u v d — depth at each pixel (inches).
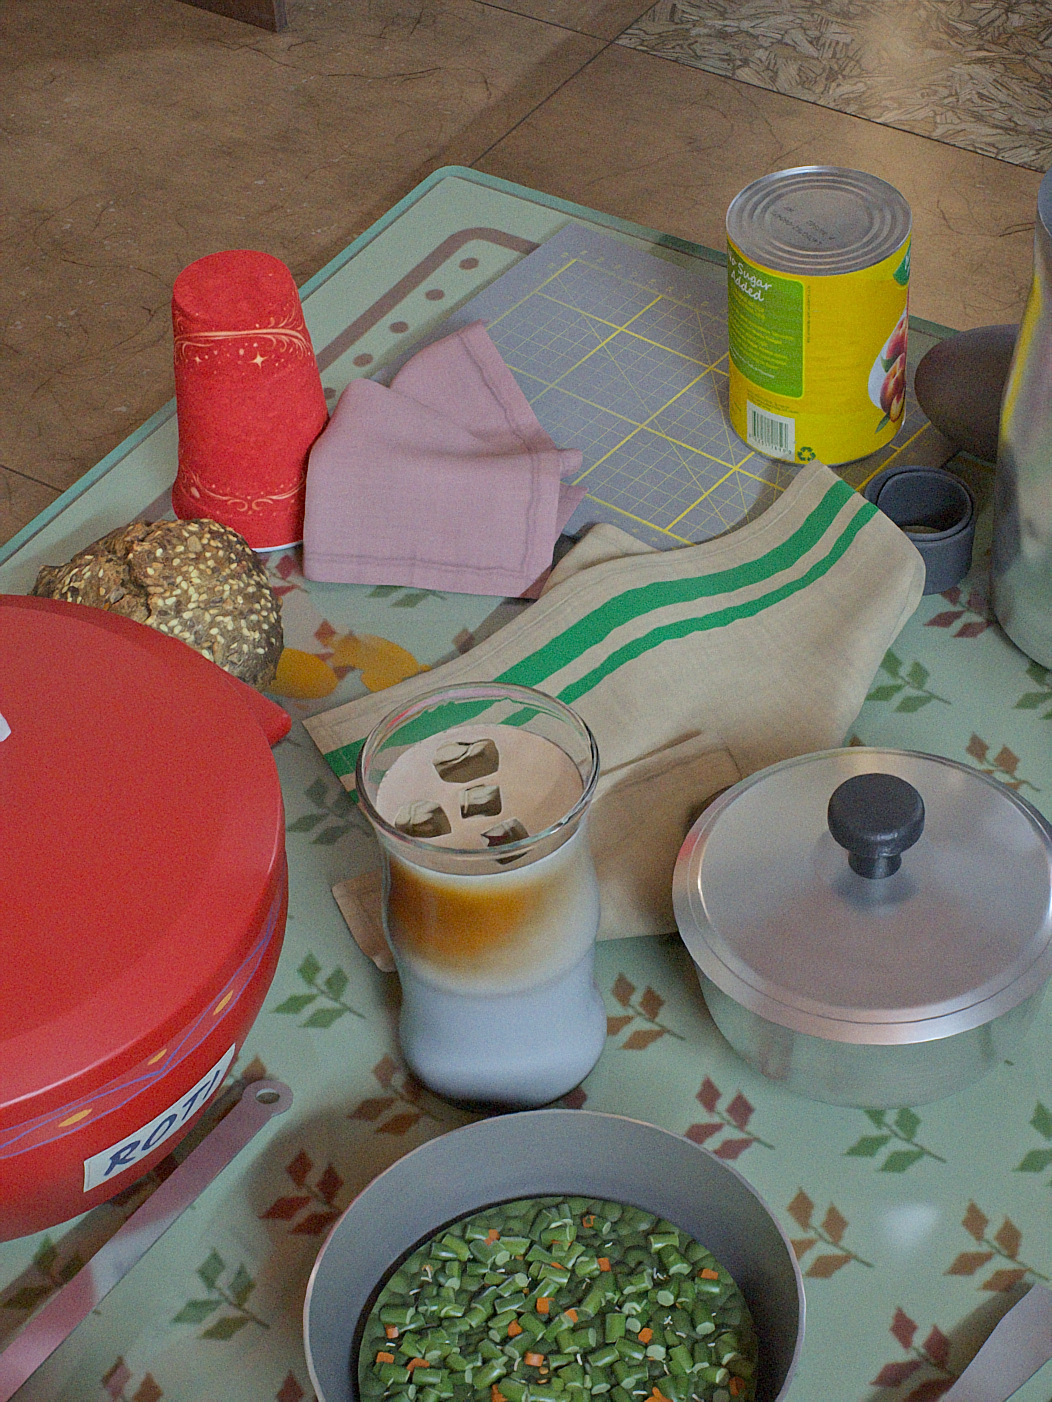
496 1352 37.25
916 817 39.07
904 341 50.14
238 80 116.53
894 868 39.77
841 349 49.10
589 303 54.51
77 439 101.11
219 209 110.32
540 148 111.91
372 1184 38.01
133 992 37.95
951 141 110.62
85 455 100.47
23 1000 37.70
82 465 100.10
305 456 49.76
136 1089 38.36
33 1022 37.50
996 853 40.19
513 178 110.61
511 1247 38.48
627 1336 37.34
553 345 53.68
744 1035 39.95
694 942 39.80
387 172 111.39
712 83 114.36
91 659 42.10
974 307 103.35
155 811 39.82
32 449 100.87
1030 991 38.92
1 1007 37.63
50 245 109.33
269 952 40.24
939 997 38.63
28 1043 37.38
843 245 48.56
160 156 113.06
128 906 38.69
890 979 38.79
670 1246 38.29
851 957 39.02
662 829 43.53
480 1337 37.57
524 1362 37.21
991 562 47.83
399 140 112.86
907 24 116.51
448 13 119.12
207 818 39.84
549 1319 37.66
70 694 41.42
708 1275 38.02
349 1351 37.86
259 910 39.29
